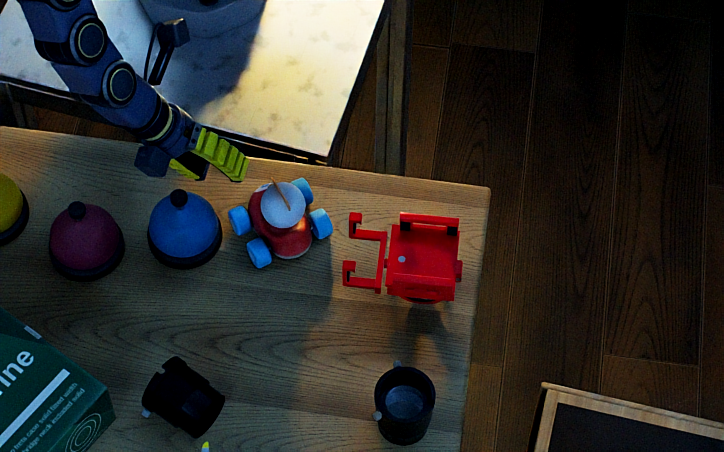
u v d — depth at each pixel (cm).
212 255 167.2
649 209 271.9
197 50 184.7
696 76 287.2
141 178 173.0
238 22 185.8
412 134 279.6
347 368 161.1
